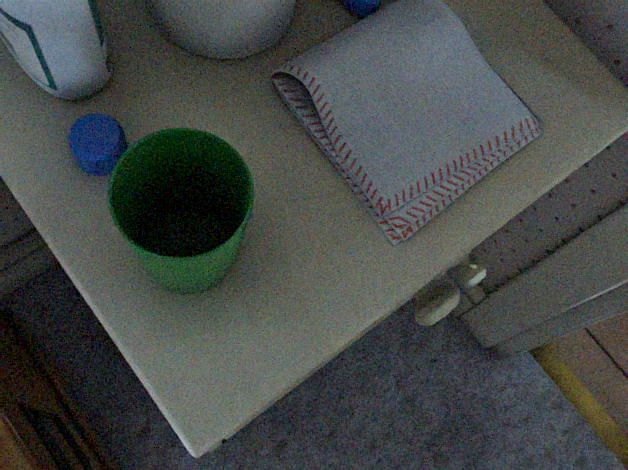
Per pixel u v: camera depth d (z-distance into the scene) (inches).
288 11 18.92
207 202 16.95
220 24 17.75
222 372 16.41
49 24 15.08
